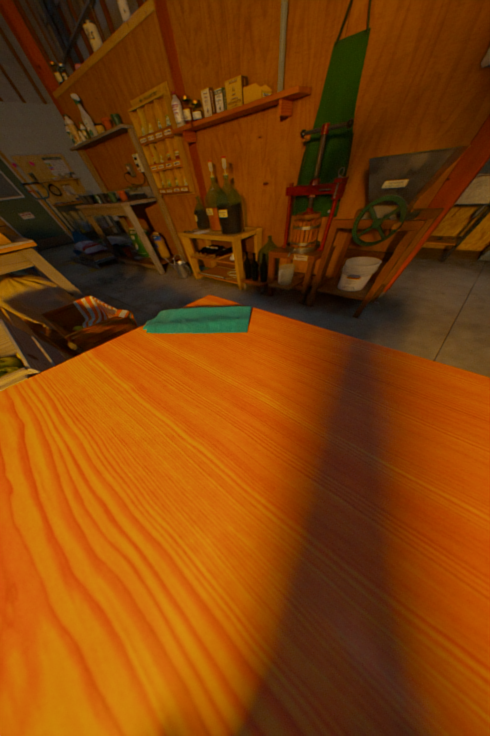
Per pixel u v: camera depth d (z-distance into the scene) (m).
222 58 1.070
